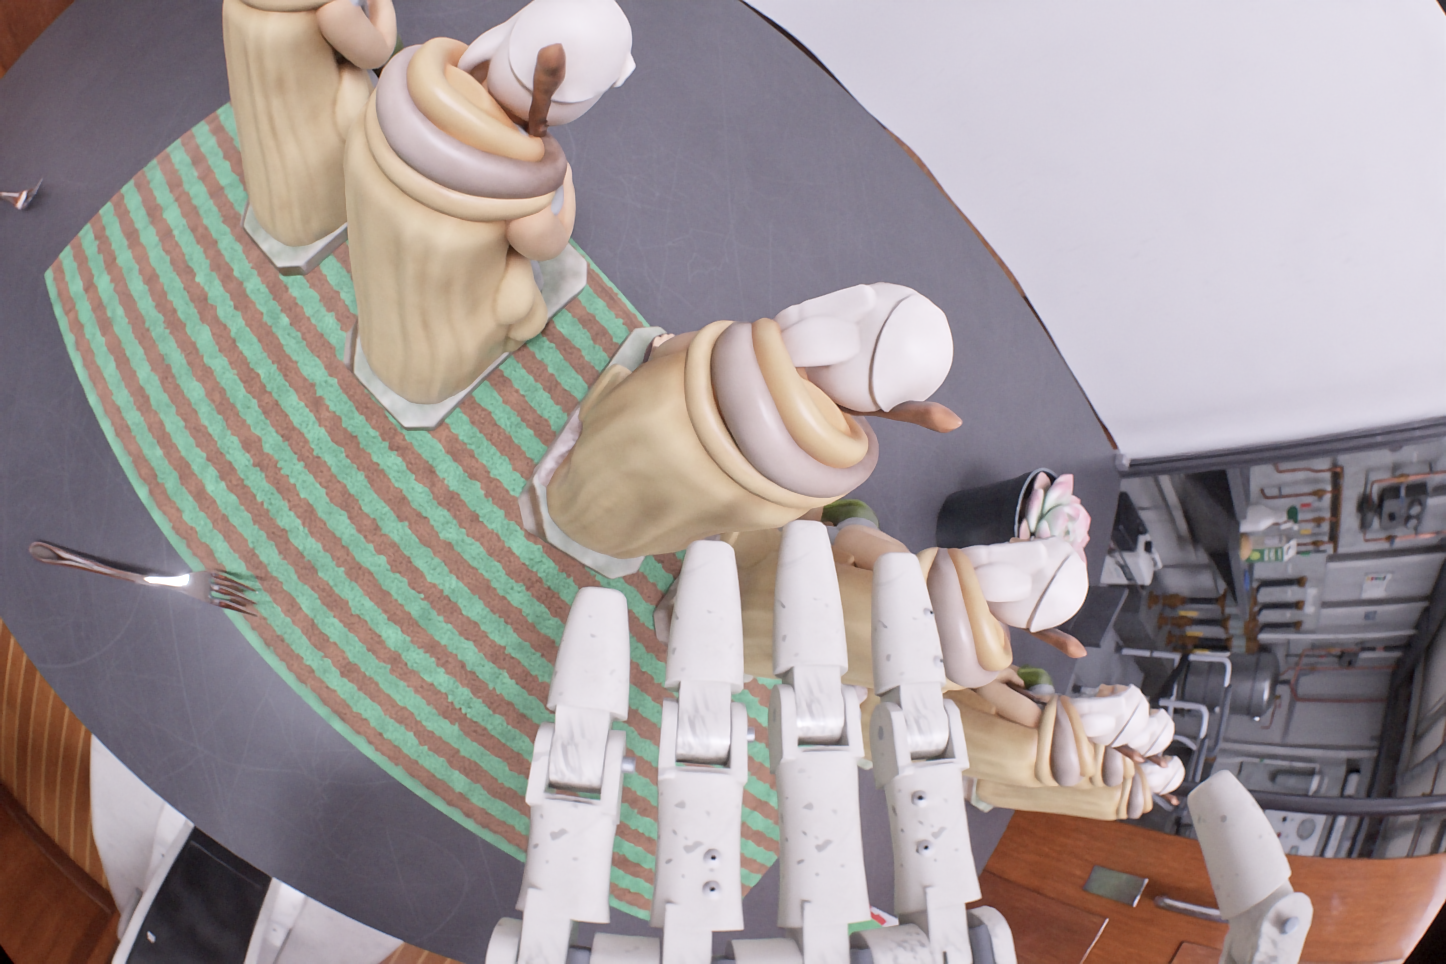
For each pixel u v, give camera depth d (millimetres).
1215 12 162
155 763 150
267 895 287
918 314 125
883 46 385
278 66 110
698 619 93
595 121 319
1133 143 317
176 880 198
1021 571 162
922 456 421
